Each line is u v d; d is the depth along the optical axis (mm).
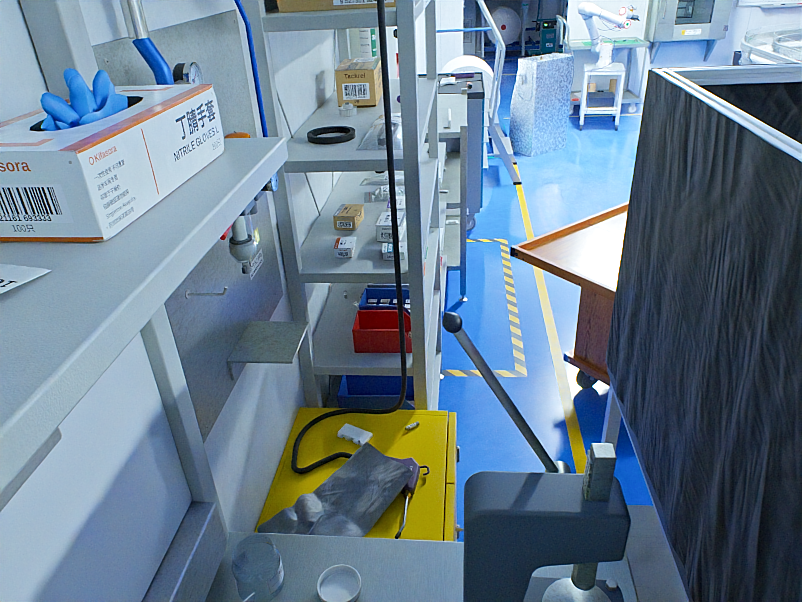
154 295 394
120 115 496
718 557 909
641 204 1290
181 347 939
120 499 746
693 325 1006
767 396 764
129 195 467
